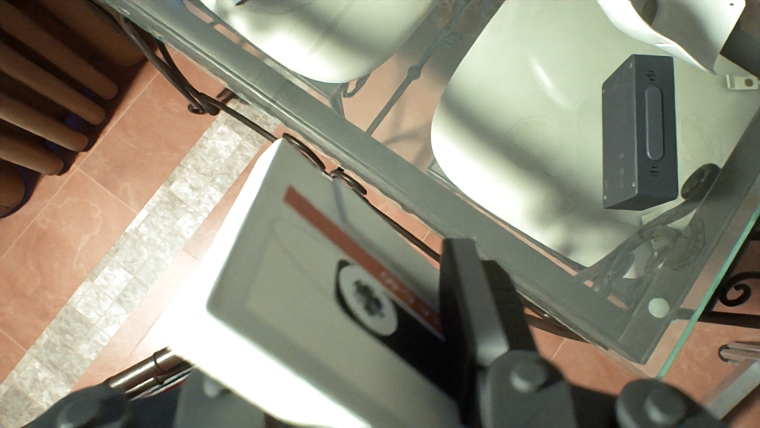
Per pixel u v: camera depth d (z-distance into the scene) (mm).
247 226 80
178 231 1197
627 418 70
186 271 1180
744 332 1149
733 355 1077
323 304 82
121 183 1219
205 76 1268
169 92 1261
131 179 1221
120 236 1196
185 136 1240
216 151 1233
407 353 94
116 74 1270
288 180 103
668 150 387
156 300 1169
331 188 119
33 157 1103
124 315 1163
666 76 398
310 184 111
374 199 1209
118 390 73
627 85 409
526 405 72
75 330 1157
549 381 75
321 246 95
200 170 1224
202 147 1235
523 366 76
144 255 1187
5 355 1147
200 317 61
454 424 90
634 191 385
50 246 1192
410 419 80
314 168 119
